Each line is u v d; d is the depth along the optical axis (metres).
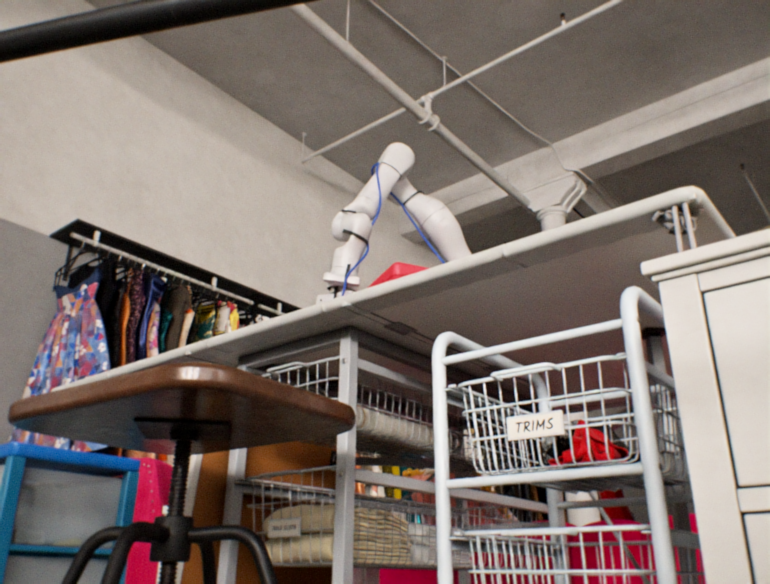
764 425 0.628
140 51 5.055
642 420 0.832
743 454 0.632
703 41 5.123
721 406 0.658
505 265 1.040
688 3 4.786
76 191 4.379
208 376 0.821
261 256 5.532
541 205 6.215
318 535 1.255
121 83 4.853
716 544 0.621
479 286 1.120
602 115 5.930
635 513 10.623
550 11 4.855
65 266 4.198
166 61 5.231
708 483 0.640
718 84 5.469
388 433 1.404
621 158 5.931
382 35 5.060
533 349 1.429
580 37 5.086
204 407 0.909
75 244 4.243
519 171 6.452
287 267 5.742
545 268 1.054
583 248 0.988
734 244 0.678
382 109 5.838
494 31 5.026
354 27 4.989
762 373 0.642
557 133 6.160
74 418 0.969
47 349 3.740
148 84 5.042
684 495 1.115
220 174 5.392
